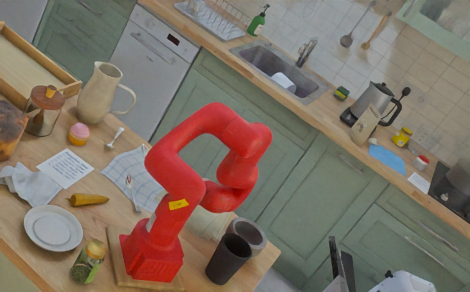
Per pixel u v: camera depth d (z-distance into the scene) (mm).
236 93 2957
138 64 3192
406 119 3147
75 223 1418
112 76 1827
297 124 2843
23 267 1285
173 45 3052
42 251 1323
